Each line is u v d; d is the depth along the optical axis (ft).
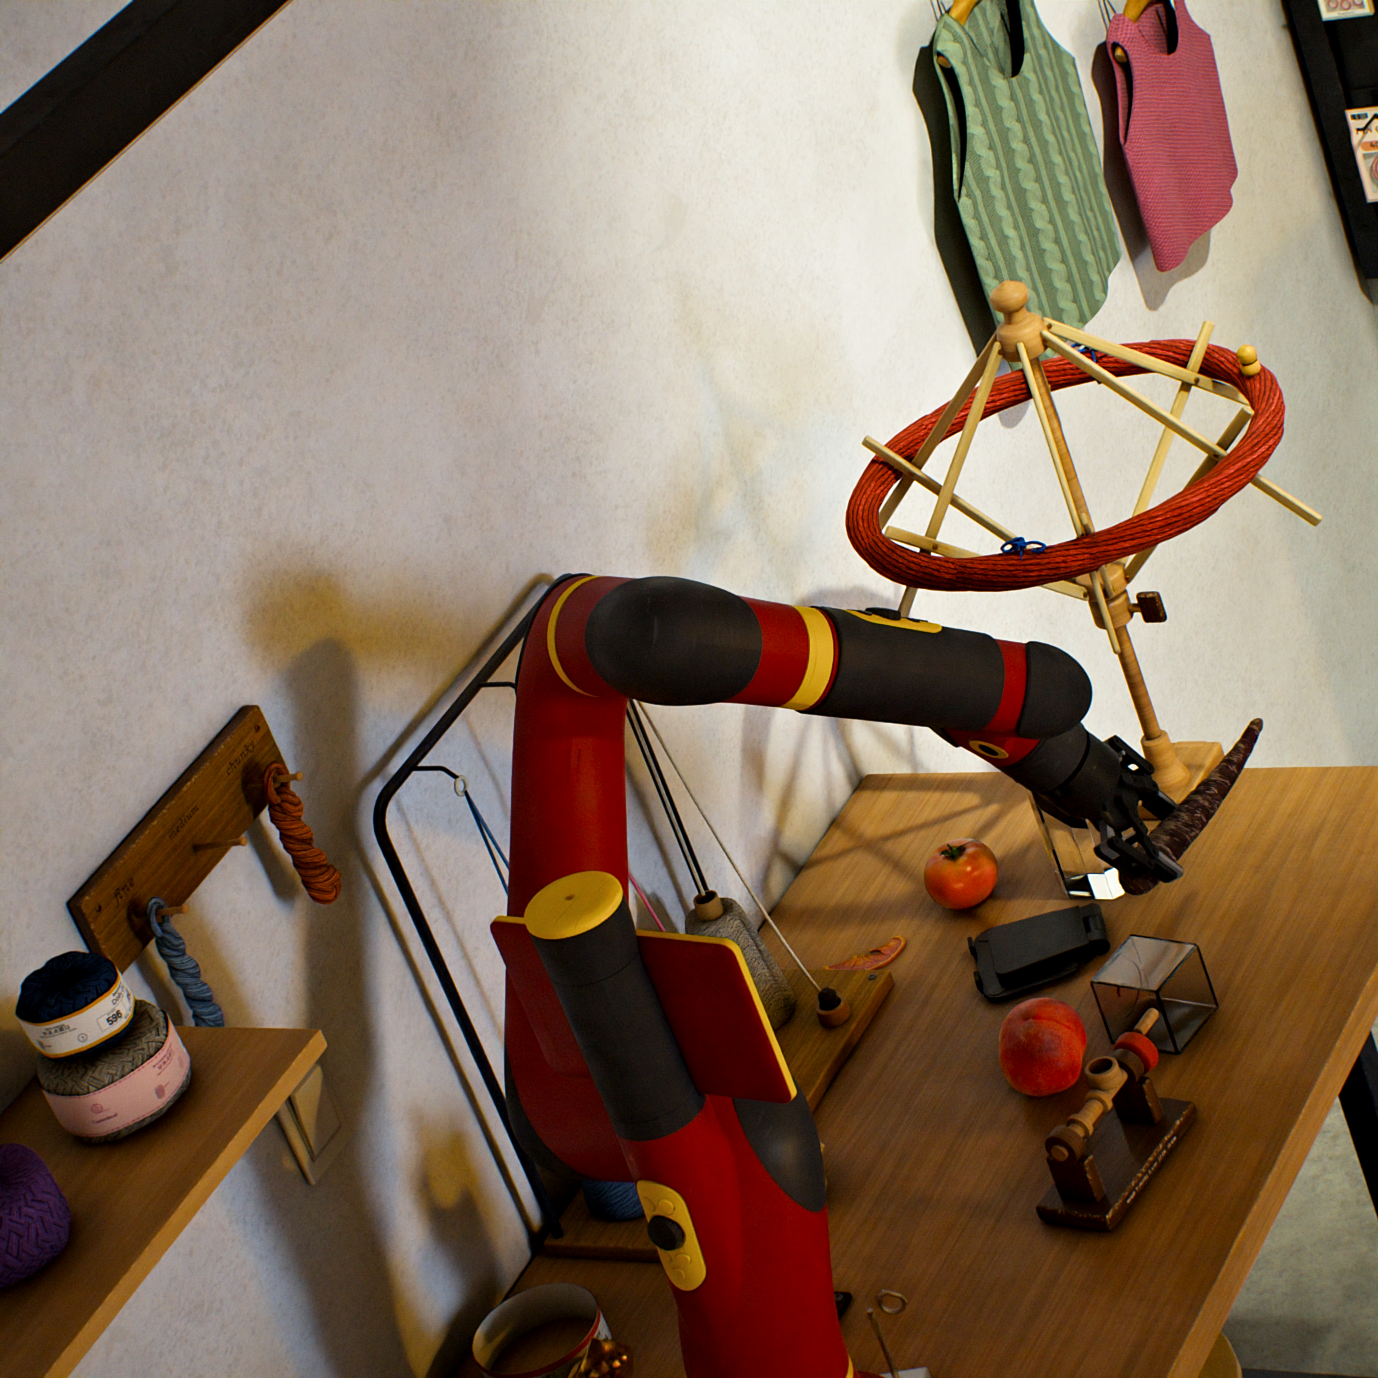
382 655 12.437
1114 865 12.566
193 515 11.696
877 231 15.058
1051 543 16.177
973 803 14.460
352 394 12.341
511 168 13.077
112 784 11.373
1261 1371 14.893
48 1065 10.638
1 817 10.991
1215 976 13.105
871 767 14.935
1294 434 18.169
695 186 14.004
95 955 10.649
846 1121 13.090
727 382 14.151
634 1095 10.891
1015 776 12.435
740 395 14.222
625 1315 12.610
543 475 13.189
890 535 13.098
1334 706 18.476
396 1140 12.445
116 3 11.470
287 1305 11.982
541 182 13.218
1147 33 16.664
